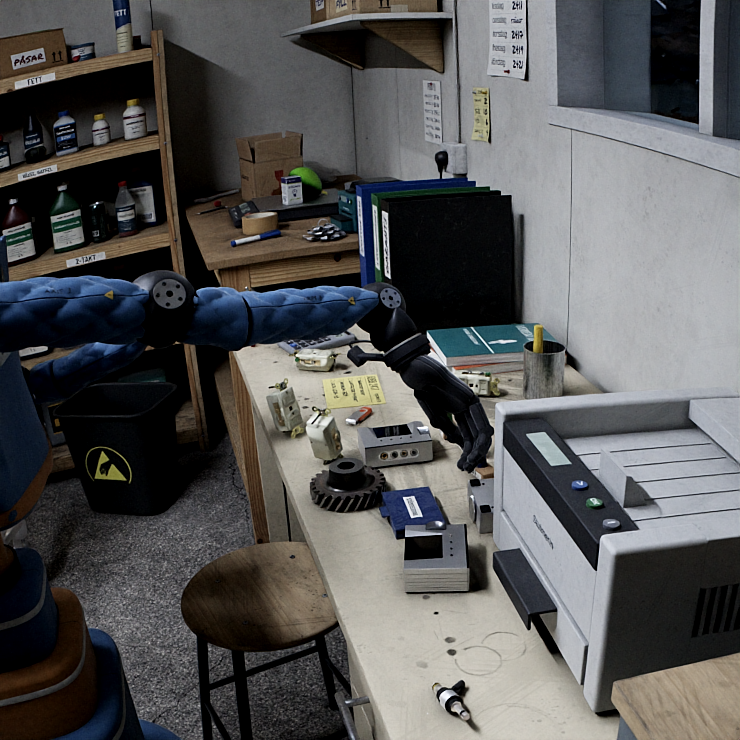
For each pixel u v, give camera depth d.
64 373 1.387
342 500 1.284
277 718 2.090
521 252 1.815
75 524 2.804
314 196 2.331
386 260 1.748
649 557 0.837
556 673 1.022
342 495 1.291
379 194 1.735
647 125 1.180
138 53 2.082
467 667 1.034
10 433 1.084
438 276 1.774
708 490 1.000
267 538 2.518
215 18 2.340
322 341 1.806
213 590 1.636
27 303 0.850
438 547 1.153
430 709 0.985
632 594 0.862
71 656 1.359
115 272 2.769
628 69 1.384
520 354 1.668
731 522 0.863
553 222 1.624
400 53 2.120
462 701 0.993
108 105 2.463
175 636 2.333
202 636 1.545
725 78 1.063
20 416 1.117
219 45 2.423
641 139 1.212
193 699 2.149
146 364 3.214
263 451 2.231
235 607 1.595
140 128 2.322
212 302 0.969
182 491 2.919
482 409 1.161
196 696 2.156
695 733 0.703
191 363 2.892
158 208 2.644
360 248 1.930
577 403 1.076
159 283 0.925
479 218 1.708
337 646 2.277
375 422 1.525
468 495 1.279
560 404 1.073
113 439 2.604
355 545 1.231
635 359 1.491
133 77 2.416
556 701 0.988
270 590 1.631
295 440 1.485
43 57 2.068
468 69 1.737
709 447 1.084
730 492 0.998
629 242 1.380
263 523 2.482
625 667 0.926
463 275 1.788
